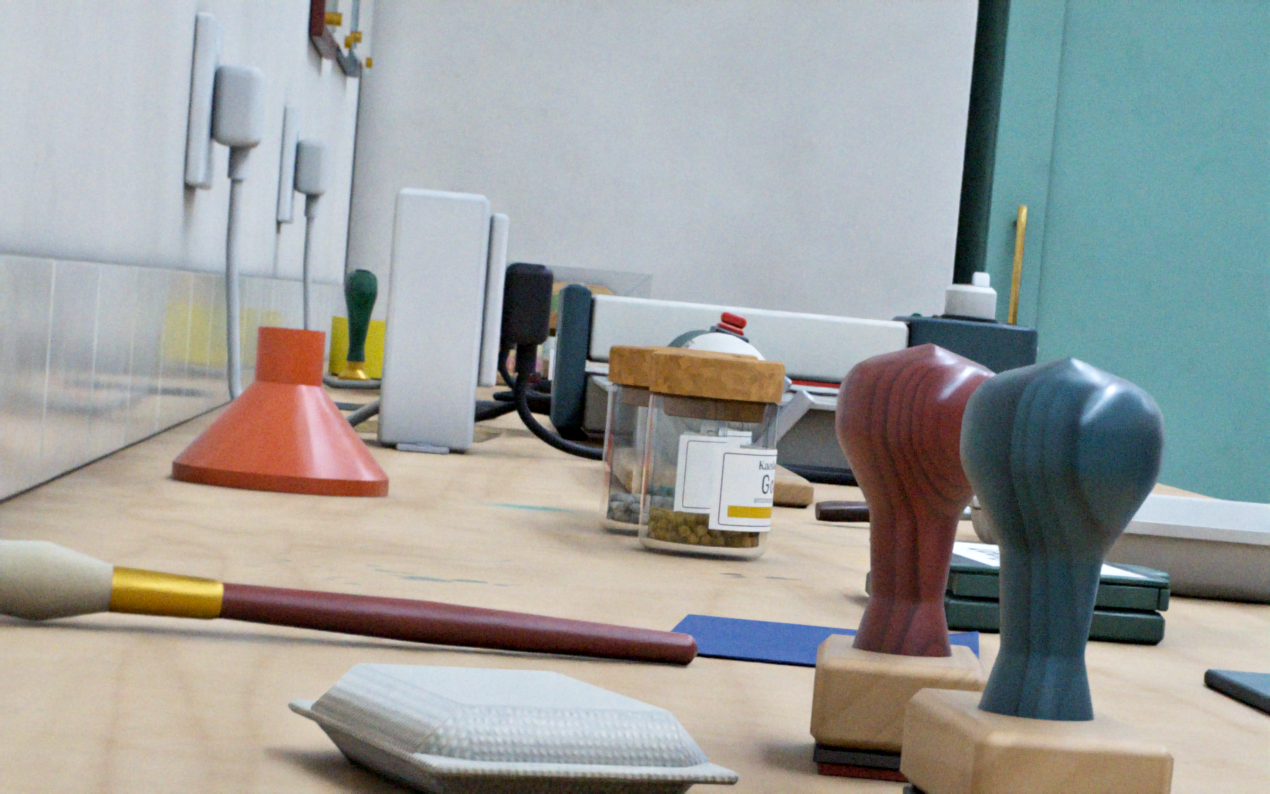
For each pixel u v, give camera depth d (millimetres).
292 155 2626
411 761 532
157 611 759
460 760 529
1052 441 534
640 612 923
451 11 4113
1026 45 4499
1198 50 4529
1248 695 820
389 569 989
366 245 4132
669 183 4158
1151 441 540
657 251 4165
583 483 1574
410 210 1733
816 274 4186
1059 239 4537
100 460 1405
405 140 4123
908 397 622
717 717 695
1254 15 4531
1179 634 1015
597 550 1145
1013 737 525
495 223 1746
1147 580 964
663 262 4167
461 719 534
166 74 1636
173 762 561
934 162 4186
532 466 1693
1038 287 4534
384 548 1068
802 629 904
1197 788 651
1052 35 4501
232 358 1828
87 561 754
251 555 994
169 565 935
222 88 1799
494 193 4140
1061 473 535
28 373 1139
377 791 550
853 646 639
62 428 1250
